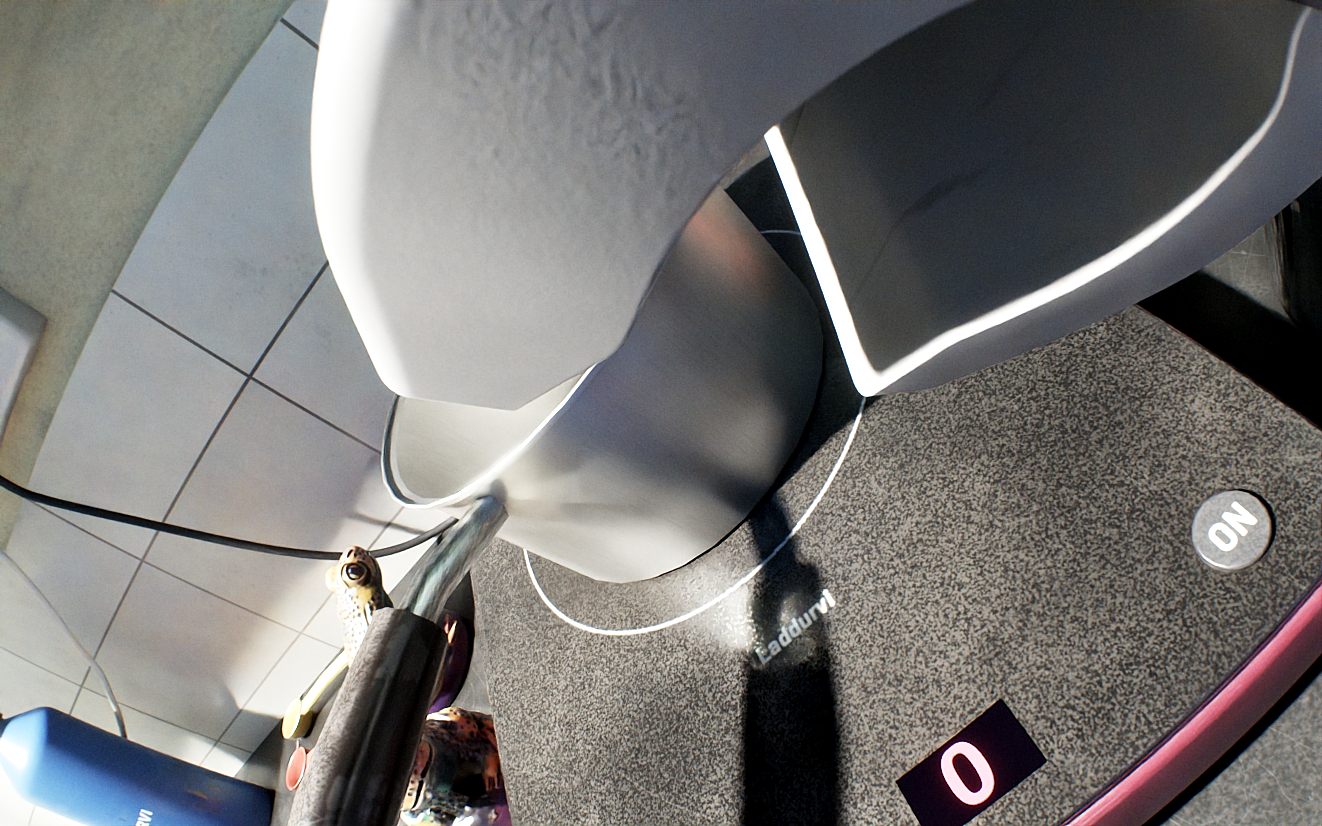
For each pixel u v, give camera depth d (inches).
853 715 7.20
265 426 17.96
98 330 14.97
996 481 7.40
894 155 3.43
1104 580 6.03
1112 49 2.22
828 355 10.23
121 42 12.08
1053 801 5.33
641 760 8.83
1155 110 2.09
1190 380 6.23
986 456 7.63
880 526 8.20
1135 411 6.56
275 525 19.68
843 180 3.92
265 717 23.84
